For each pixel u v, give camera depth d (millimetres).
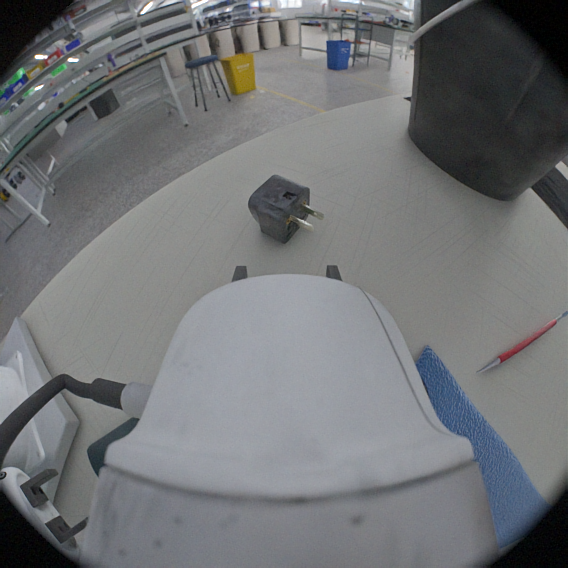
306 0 5584
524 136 113
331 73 2261
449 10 63
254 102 1867
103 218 1334
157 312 176
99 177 1611
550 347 127
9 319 1052
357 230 196
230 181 235
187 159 1496
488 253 177
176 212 222
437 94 161
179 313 175
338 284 62
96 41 905
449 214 199
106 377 153
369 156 241
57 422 114
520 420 108
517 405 115
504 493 79
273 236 187
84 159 1904
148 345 164
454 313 157
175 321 172
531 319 143
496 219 195
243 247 196
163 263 196
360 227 197
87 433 130
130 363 158
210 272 188
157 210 227
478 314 154
